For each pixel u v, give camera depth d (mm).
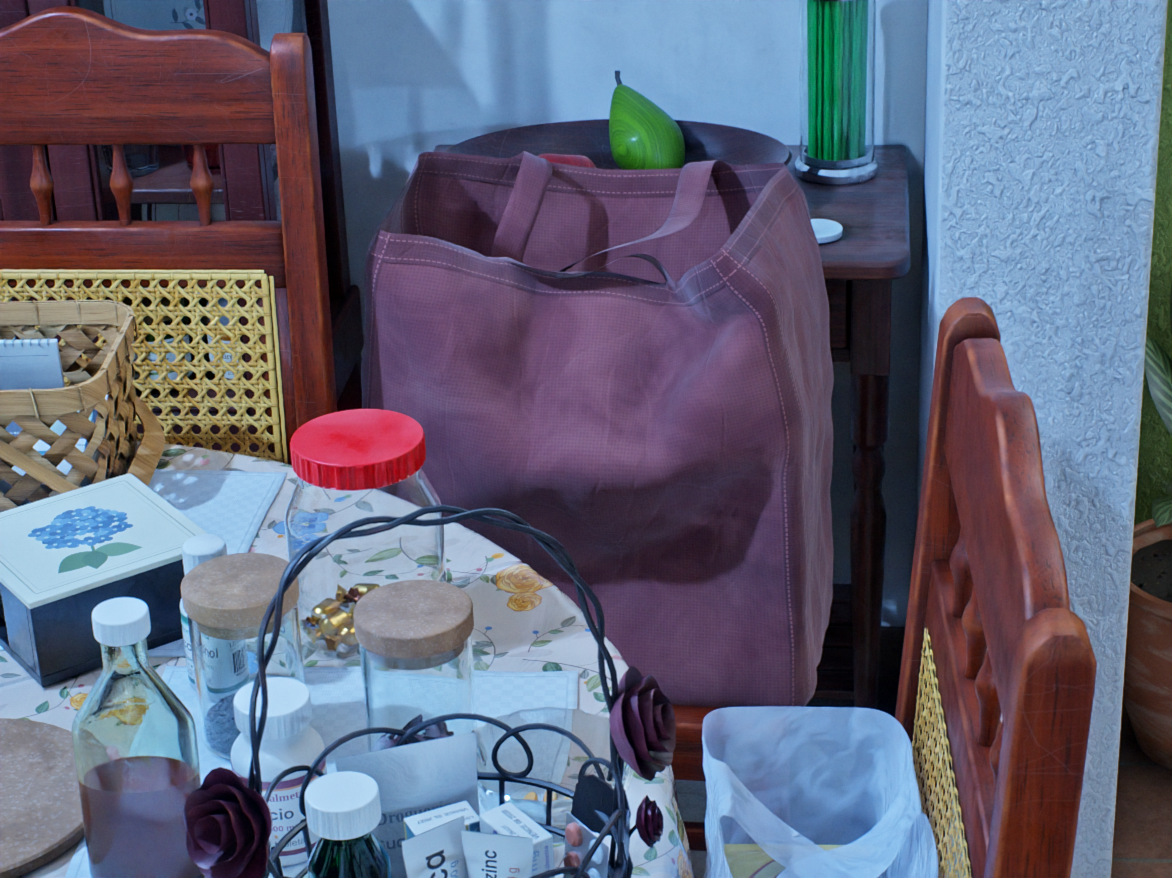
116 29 2088
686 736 2277
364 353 2216
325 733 1692
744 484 2206
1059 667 1144
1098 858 2632
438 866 1384
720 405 2145
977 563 1353
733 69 2886
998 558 1277
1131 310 2365
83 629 1762
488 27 2895
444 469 2211
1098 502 2455
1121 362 2389
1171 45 2972
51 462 1962
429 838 1378
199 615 1616
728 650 2267
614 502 2189
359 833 1382
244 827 1328
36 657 1750
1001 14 2256
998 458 1291
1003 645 1248
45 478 1948
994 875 1197
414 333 2175
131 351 2061
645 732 1379
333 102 2918
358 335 3025
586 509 2198
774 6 2849
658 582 2273
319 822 1381
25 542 1813
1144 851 2834
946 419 1515
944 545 1552
